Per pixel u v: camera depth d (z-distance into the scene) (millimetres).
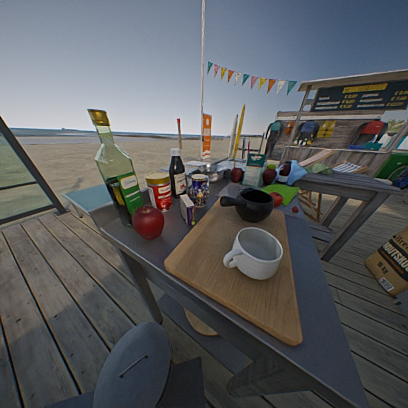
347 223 1060
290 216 443
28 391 586
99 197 1667
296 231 372
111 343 727
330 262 1256
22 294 926
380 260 1109
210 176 649
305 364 154
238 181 725
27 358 669
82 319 815
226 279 220
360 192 927
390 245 1066
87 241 1388
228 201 301
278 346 166
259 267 192
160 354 510
